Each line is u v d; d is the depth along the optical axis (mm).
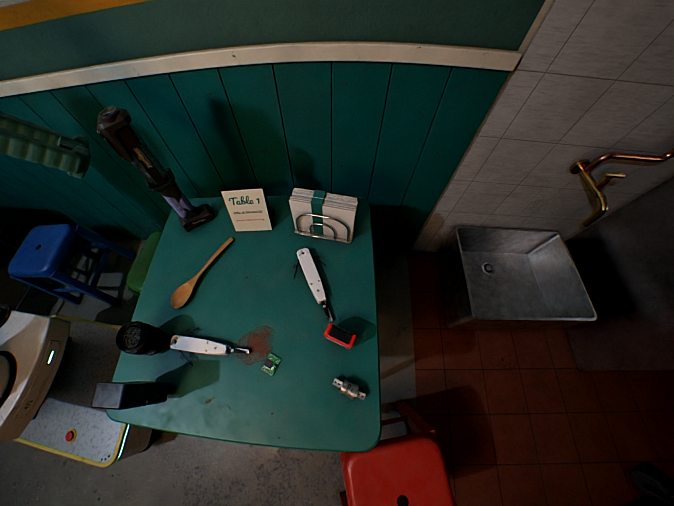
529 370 1015
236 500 839
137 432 814
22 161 879
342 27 471
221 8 448
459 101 579
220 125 712
